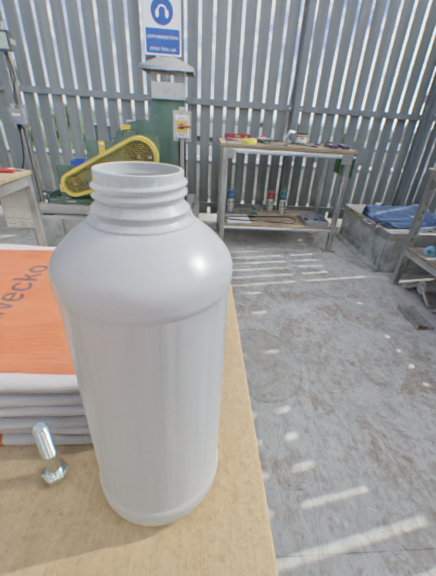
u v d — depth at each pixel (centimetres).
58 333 29.1
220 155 285.8
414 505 99.1
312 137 302.5
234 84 276.5
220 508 22.3
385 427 124.0
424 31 266.1
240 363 35.4
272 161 311.2
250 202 330.5
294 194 329.3
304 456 111.2
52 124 282.8
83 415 24.9
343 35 263.9
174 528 21.1
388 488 103.3
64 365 24.9
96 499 22.3
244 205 328.7
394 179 328.2
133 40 256.5
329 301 207.5
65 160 298.5
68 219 229.4
